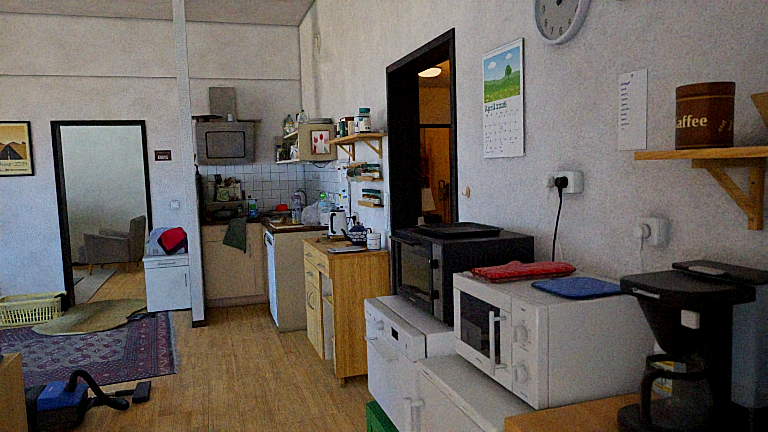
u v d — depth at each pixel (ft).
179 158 20.026
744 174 3.915
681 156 3.547
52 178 18.841
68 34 18.562
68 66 18.636
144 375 12.825
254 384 12.123
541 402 4.169
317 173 18.940
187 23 19.660
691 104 3.592
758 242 3.844
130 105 19.397
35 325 17.552
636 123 4.857
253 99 20.652
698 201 4.296
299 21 20.191
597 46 5.283
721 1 4.007
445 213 31.602
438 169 32.677
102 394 10.575
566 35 5.565
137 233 26.558
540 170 6.307
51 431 10.187
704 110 3.545
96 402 11.232
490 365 4.534
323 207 16.541
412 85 11.278
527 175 6.569
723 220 4.096
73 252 28.918
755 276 3.219
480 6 7.418
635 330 4.384
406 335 5.738
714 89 3.511
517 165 6.767
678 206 4.482
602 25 5.201
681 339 3.278
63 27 18.501
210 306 19.016
